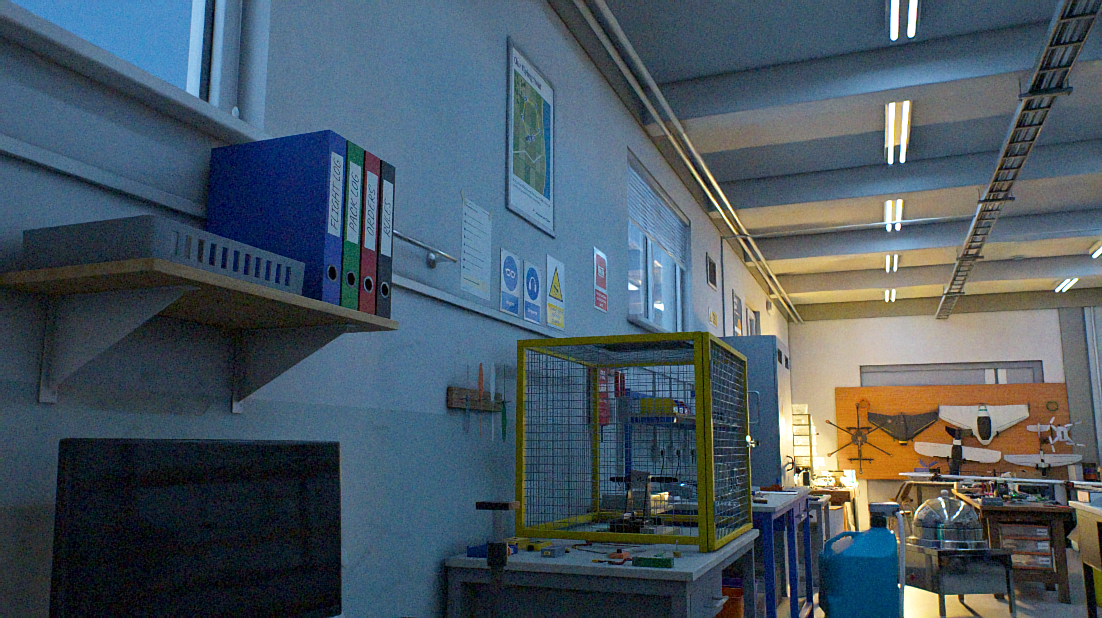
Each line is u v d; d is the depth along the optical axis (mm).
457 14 2635
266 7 1802
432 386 2356
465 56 2672
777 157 5918
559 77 3494
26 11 1209
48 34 1239
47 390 1264
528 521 2935
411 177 2312
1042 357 10744
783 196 6281
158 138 1494
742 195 6398
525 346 2762
